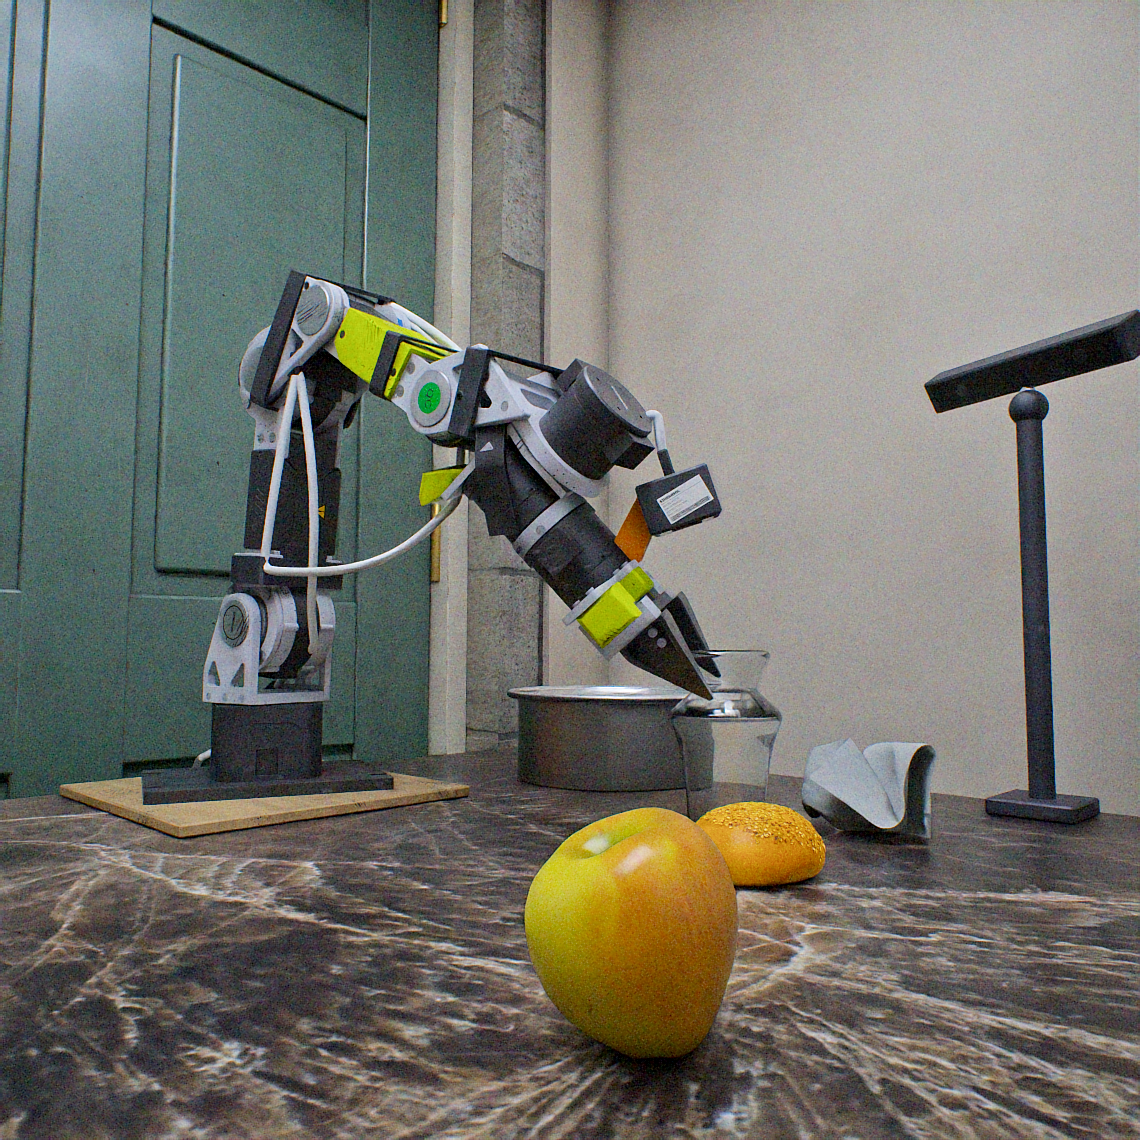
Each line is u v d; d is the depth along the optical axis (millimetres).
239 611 719
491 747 1159
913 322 1005
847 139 1073
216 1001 322
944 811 693
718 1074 269
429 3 1251
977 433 950
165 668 956
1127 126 869
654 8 1295
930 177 1001
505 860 533
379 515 1152
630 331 1292
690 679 561
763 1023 305
